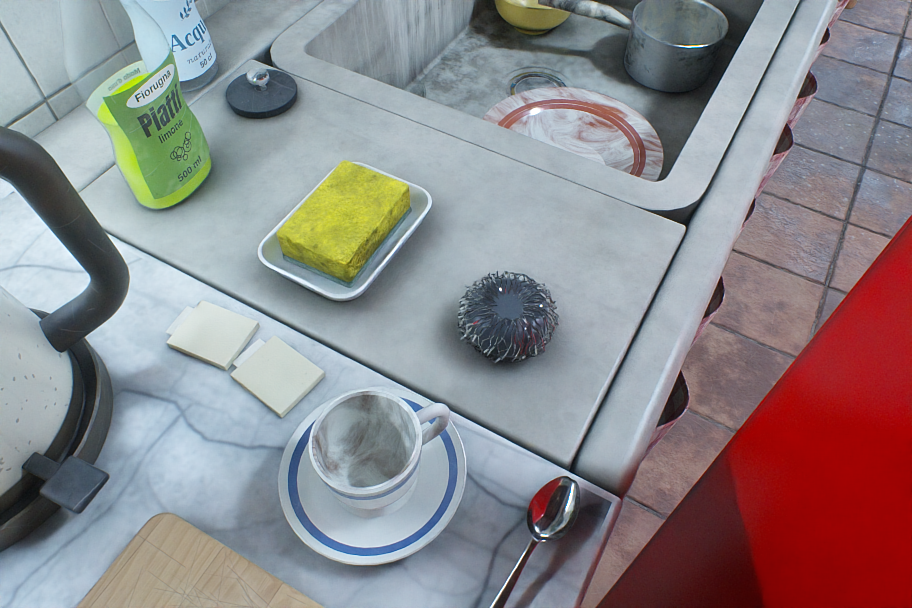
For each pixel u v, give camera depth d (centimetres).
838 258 169.6
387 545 38.7
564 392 46.2
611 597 84.8
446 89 93.3
